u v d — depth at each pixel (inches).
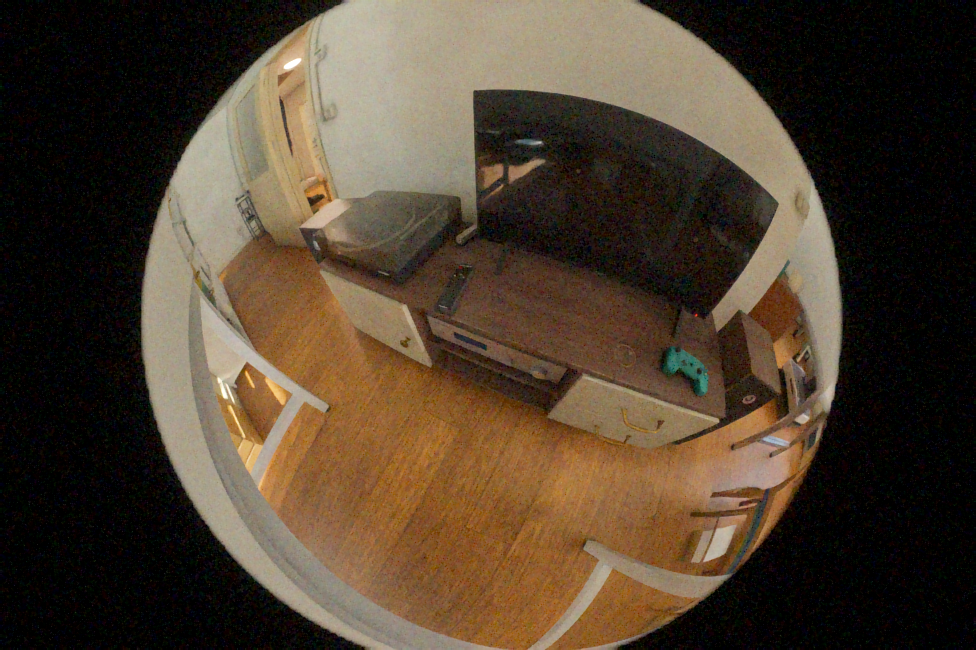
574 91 15.63
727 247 12.65
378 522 23.70
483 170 19.24
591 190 16.57
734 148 9.72
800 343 37.87
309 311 48.79
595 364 18.71
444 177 31.68
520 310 22.23
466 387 38.64
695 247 14.83
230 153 39.61
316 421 32.83
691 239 14.60
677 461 27.77
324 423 32.85
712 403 15.22
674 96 10.19
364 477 28.13
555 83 15.62
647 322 21.37
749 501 13.47
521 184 18.99
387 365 40.77
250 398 32.83
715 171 9.21
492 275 25.13
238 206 62.48
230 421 21.15
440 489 28.25
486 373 34.40
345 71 17.20
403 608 13.08
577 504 26.26
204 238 48.33
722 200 10.39
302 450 28.90
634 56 8.62
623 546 20.19
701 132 11.47
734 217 10.50
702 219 12.74
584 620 10.50
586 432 33.41
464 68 16.70
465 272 24.16
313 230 27.65
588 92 15.07
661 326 21.04
